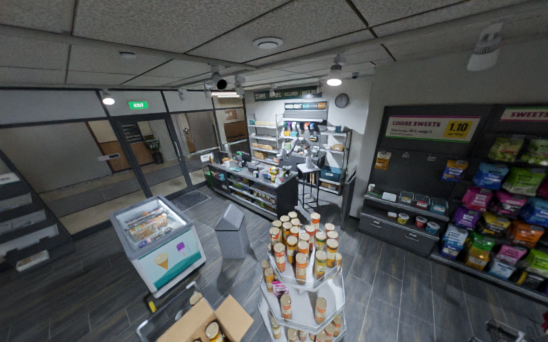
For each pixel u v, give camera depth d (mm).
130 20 748
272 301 1382
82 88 2771
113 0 605
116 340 1750
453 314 1806
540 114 1555
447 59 1813
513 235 1773
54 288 2306
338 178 3968
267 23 856
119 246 2953
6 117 2322
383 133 2404
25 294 2250
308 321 1245
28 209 2605
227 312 1079
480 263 2027
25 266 2543
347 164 4009
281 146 5166
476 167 1947
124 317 1940
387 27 986
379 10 790
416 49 1530
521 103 1626
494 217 1836
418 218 2389
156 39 972
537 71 1513
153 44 1046
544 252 1723
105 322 1904
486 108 1742
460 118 1879
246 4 676
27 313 2033
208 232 3161
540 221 1580
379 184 2703
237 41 1082
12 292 2284
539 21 1033
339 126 3516
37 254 2710
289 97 4314
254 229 3172
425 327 1718
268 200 3226
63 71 1654
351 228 3064
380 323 1767
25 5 606
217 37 1015
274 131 5118
